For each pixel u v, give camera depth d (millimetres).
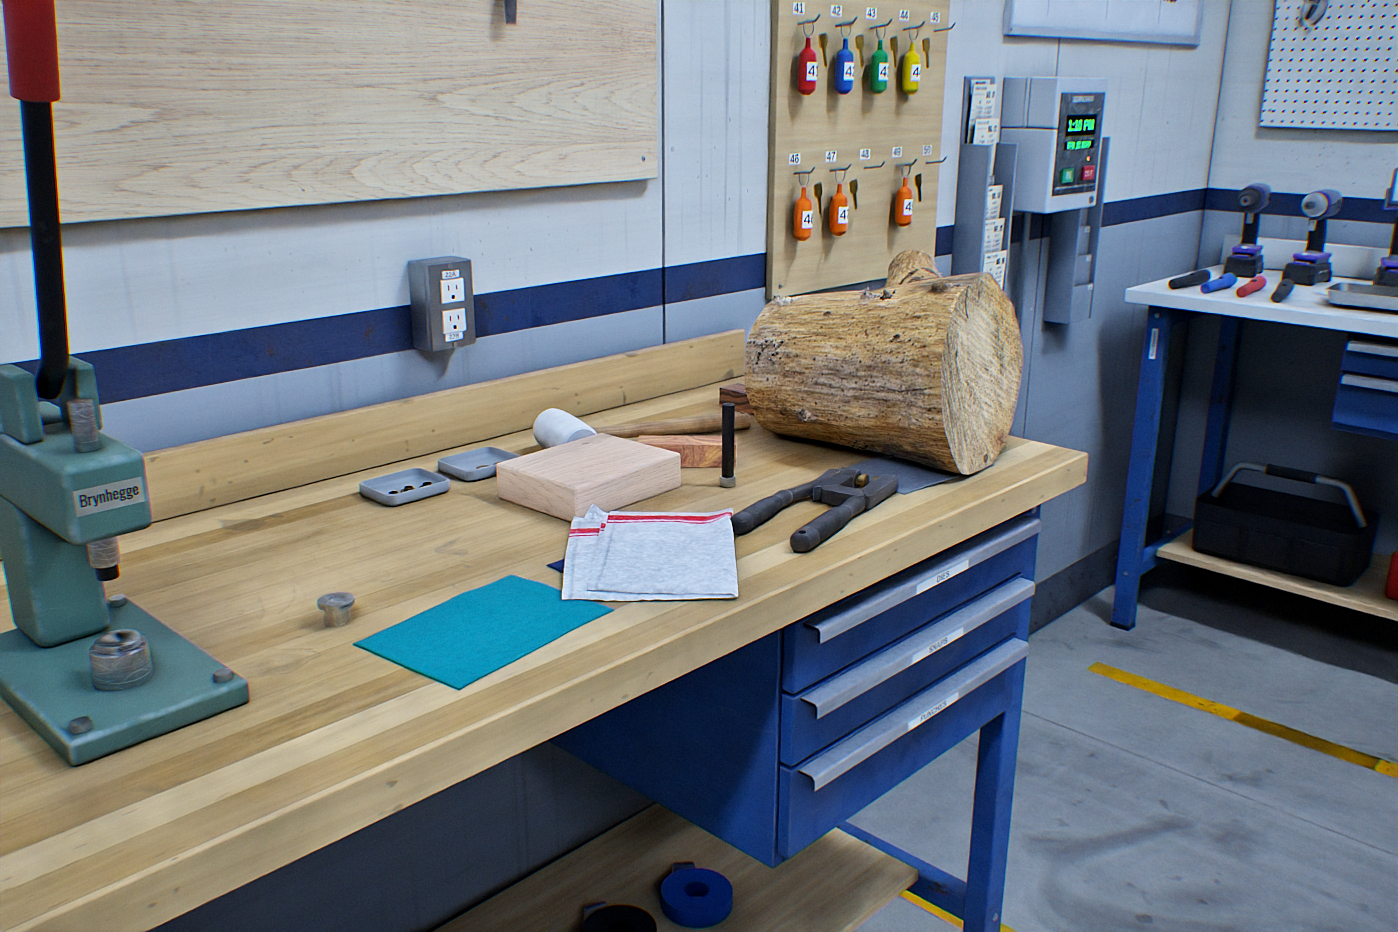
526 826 1969
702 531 1340
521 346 1748
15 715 969
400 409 1589
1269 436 3411
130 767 898
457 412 1657
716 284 2018
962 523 1451
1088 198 2632
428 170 1549
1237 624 3249
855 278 2267
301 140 1418
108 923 768
